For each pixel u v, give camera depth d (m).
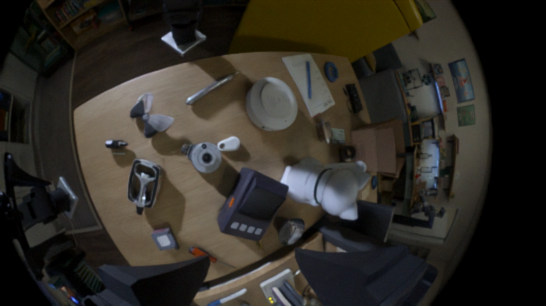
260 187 0.244
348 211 0.189
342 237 0.287
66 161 0.596
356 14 0.385
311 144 0.398
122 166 0.242
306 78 0.408
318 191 0.255
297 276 0.311
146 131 0.252
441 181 0.625
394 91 0.605
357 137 0.447
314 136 0.404
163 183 0.270
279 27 0.672
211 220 0.294
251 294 0.260
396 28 0.294
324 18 0.506
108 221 0.210
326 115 0.432
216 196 0.303
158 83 0.281
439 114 0.648
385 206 0.276
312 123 0.406
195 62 0.312
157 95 0.279
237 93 0.338
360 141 0.436
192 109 0.303
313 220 0.385
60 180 0.153
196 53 1.049
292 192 0.307
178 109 0.293
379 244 0.182
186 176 0.287
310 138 0.398
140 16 0.750
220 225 0.252
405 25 0.231
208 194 0.298
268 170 0.347
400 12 0.204
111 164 0.233
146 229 0.243
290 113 0.318
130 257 0.212
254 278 0.269
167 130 0.283
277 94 0.311
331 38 0.621
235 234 0.247
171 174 0.278
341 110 0.467
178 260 0.255
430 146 0.897
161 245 0.234
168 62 0.972
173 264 0.059
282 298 0.210
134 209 0.240
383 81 0.665
